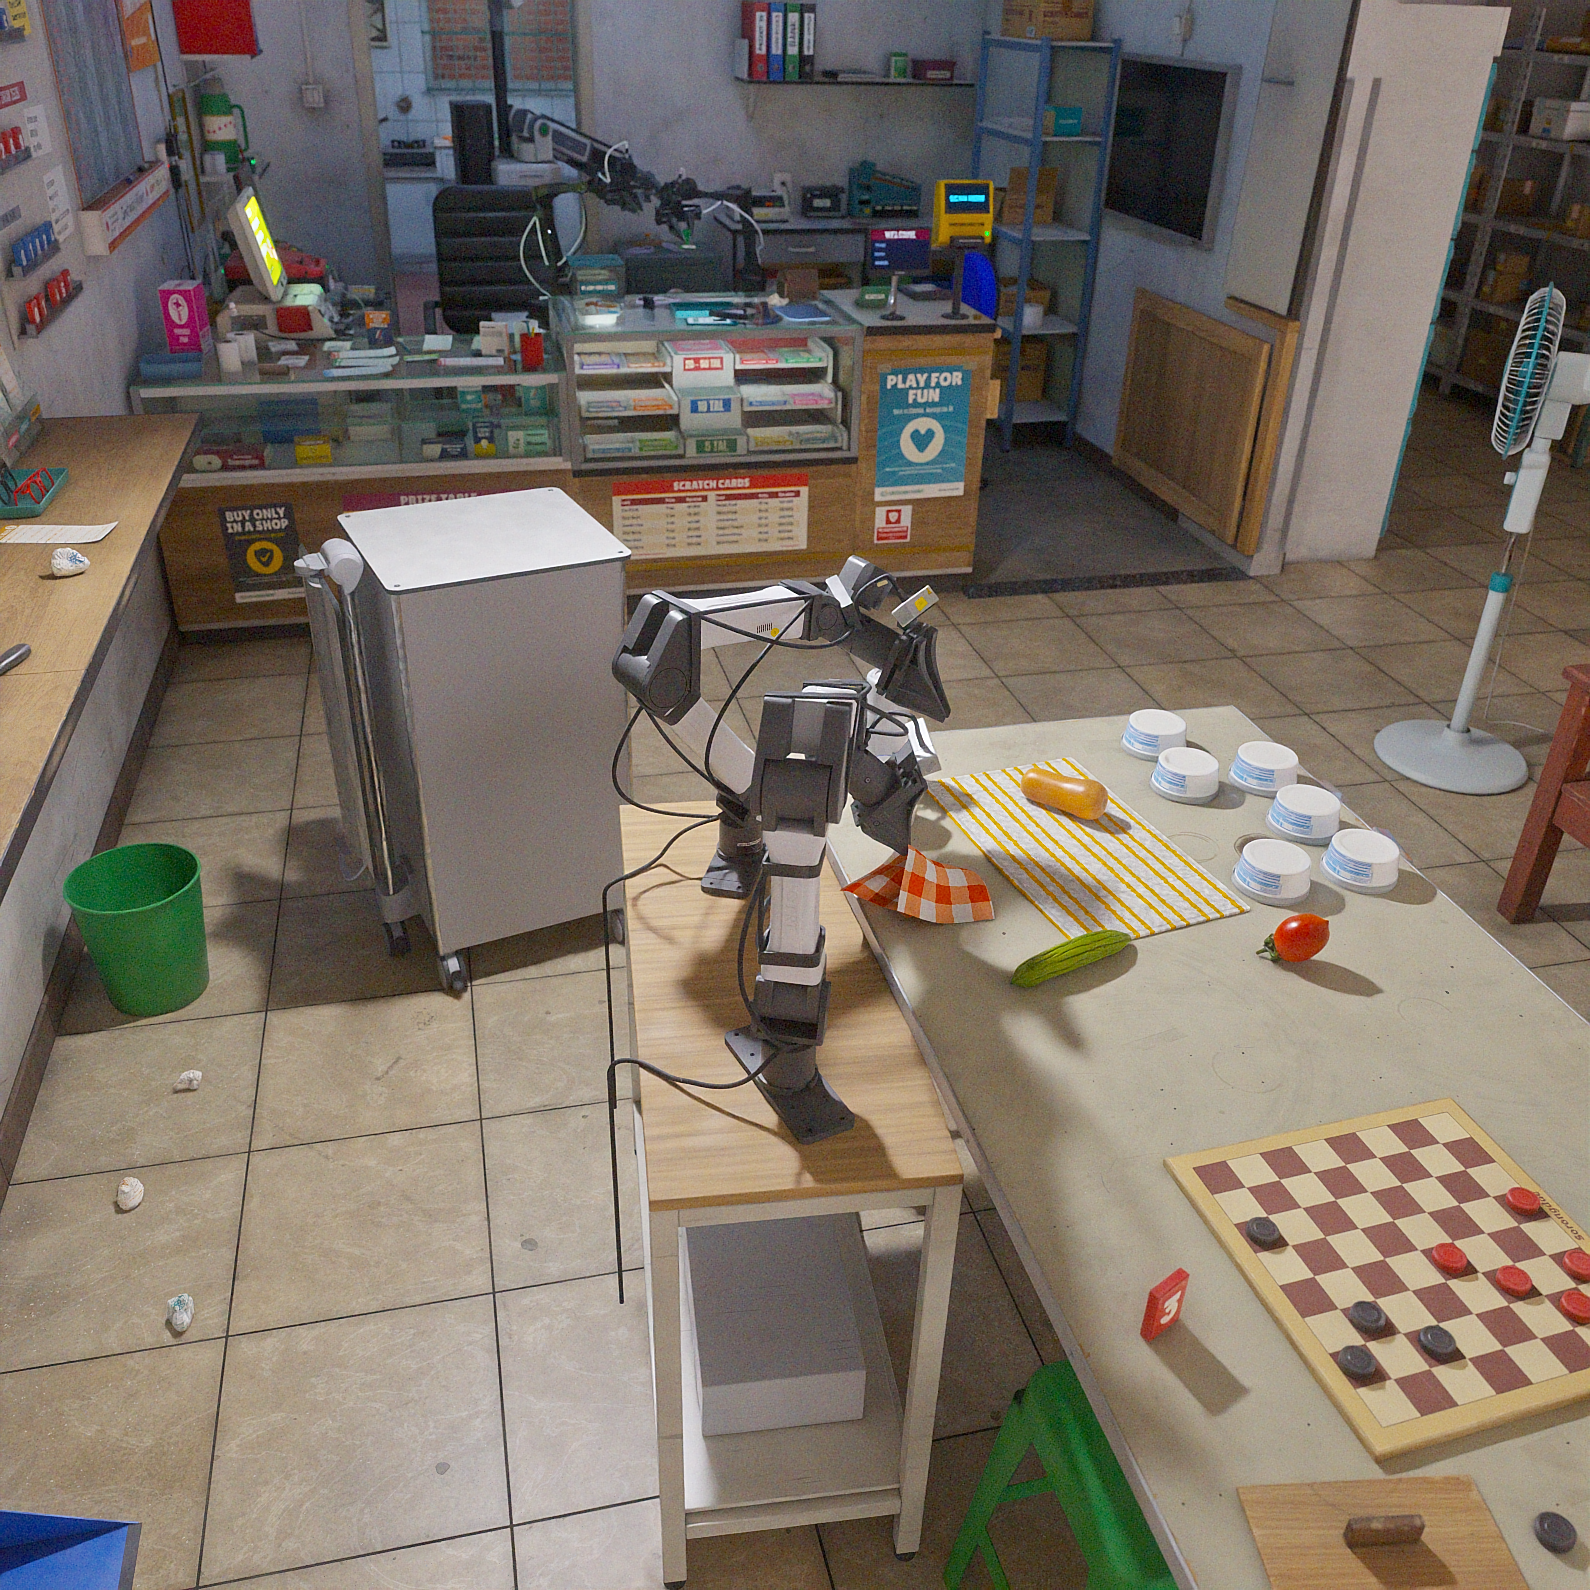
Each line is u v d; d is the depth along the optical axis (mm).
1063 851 1993
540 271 5534
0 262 2841
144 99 4579
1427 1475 1168
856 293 4682
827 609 1869
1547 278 7157
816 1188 1481
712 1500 1765
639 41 6532
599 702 2730
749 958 1822
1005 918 1854
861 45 6764
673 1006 1734
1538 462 3397
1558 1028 1684
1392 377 4861
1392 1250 1365
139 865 2836
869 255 4203
